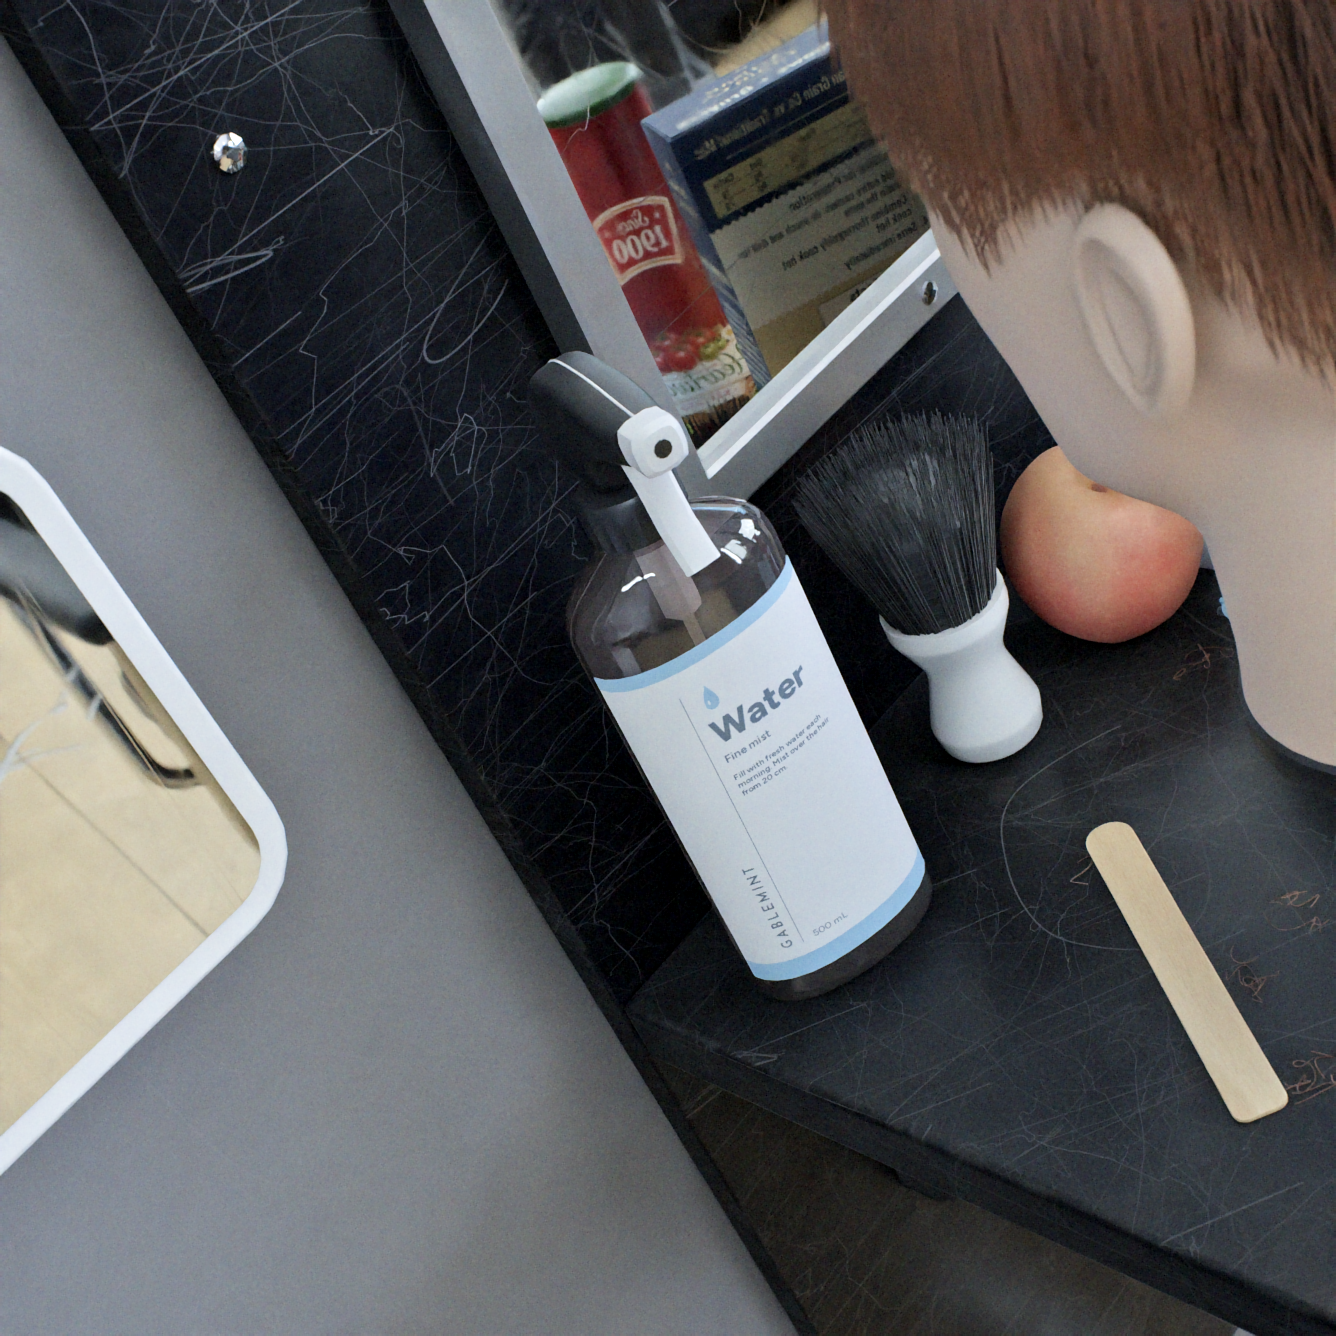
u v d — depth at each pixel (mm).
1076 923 707
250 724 652
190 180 583
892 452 756
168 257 583
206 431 622
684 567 603
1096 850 728
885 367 807
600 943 755
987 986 700
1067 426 475
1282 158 356
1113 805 745
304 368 621
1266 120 352
